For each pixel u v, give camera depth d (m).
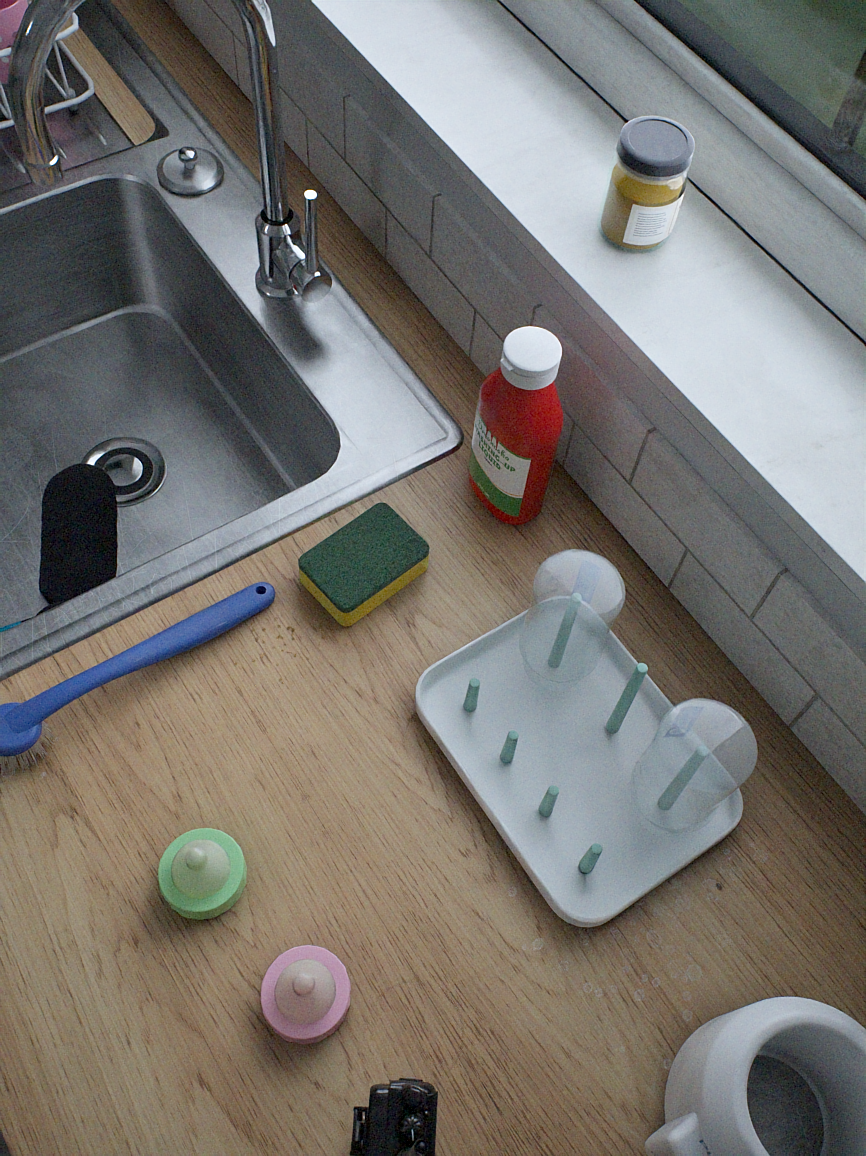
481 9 1.023
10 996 0.752
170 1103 0.726
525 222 0.888
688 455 0.840
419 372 1.047
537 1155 0.724
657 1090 0.747
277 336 1.055
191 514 1.152
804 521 0.761
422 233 1.023
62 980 0.759
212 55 1.256
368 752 0.853
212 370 1.243
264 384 1.118
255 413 1.183
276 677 0.880
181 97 1.214
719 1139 0.644
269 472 1.185
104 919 0.780
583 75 0.976
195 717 0.859
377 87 0.984
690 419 0.817
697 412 0.805
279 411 1.115
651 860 0.822
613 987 0.779
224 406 1.225
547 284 0.897
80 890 0.789
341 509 0.964
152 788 0.829
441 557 0.946
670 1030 0.767
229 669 0.881
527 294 0.922
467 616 0.919
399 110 0.970
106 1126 0.717
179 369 1.247
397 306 1.087
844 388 0.821
